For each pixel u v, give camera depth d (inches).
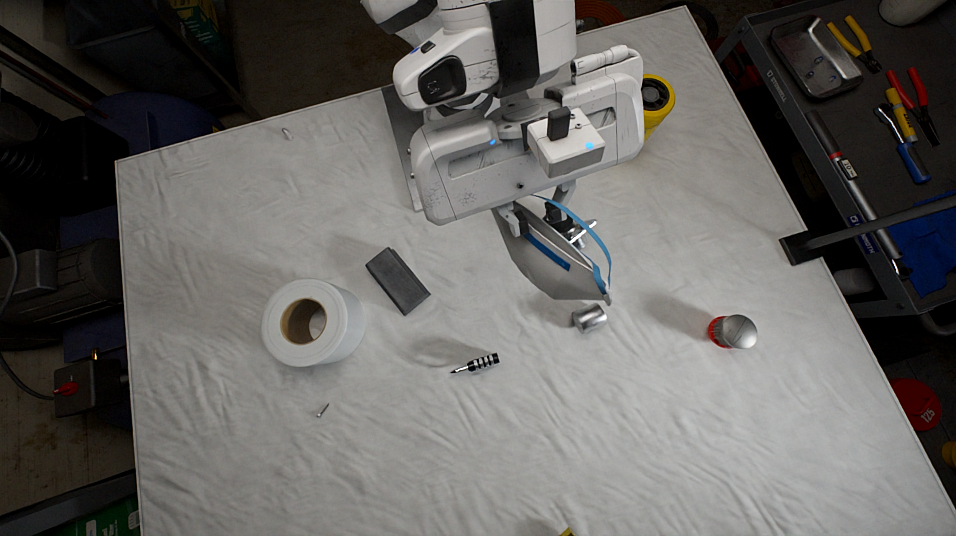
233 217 31.12
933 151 31.61
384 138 32.49
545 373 27.54
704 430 26.34
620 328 28.16
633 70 11.20
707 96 32.64
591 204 30.55
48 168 36.70
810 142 31.29
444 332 28.43
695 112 32.30
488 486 25.87
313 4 78.86
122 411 39.70
